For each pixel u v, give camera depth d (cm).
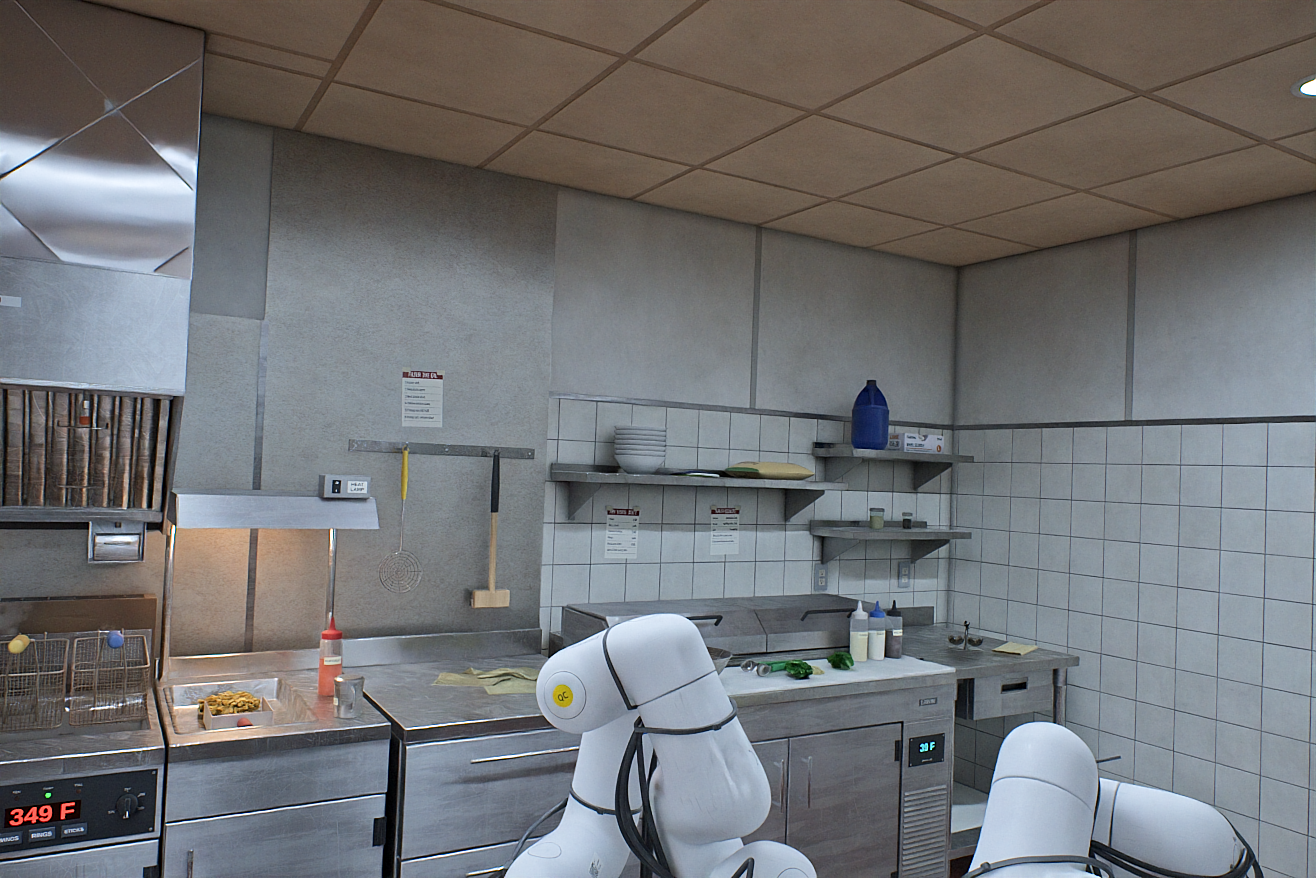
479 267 334.5
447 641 317.2
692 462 380.1
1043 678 365.4
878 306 431.6
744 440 393.2
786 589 404.2
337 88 267.2
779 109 269.7
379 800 235.4
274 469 299.7
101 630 256.9
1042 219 370.2
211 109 287.3
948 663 347.6
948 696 331.9
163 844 213.1
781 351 403.2
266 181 299.1
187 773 213.6
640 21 220.3
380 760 235.5
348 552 311.2
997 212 363.7
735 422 390.9
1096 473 389.5
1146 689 366.8
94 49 222.2
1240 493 340.1
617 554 362.0
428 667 305.9
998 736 425.1
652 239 371.0
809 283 411.1
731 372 390.0
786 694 293.5
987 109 263.9
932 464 432.6
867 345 428.2
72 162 220.0
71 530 271.8
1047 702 366.6
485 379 335.4
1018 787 75.3
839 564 419.4
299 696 256.8
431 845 237.4
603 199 360.1
